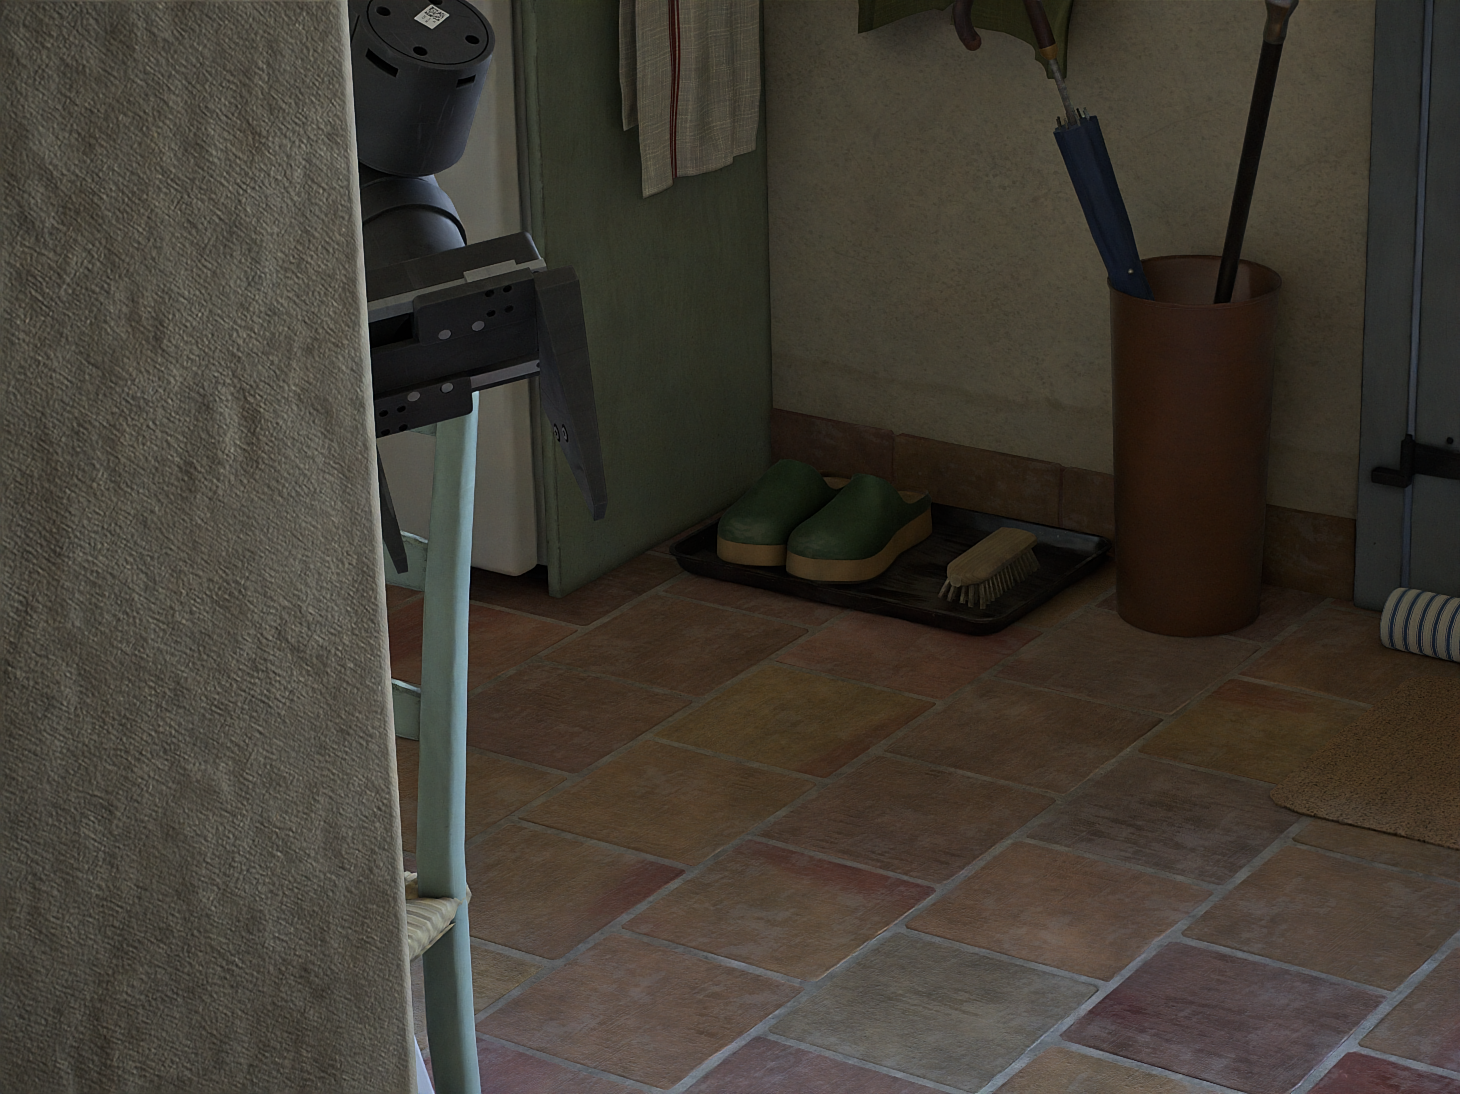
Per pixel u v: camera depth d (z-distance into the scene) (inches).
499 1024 143.95
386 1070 32.17
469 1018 116.86
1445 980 145.29
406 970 32.21
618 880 155.67
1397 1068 138.75
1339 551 182.62
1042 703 172.13
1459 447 175.77
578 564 187.02
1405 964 146.63
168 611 28.61
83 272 27.12
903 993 145.46
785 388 199.48
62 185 26.77
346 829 31.05
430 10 61.99
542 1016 144.47
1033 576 187.02
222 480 28.88
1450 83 170.14
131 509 28.04
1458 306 173.48
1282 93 176.95
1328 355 180.01
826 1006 144.64
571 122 179.64
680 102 183.19
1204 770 164.73
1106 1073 138.98
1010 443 192.28
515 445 182.46
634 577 188.90
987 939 149.62
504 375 62.88
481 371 62.70
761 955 148.83
